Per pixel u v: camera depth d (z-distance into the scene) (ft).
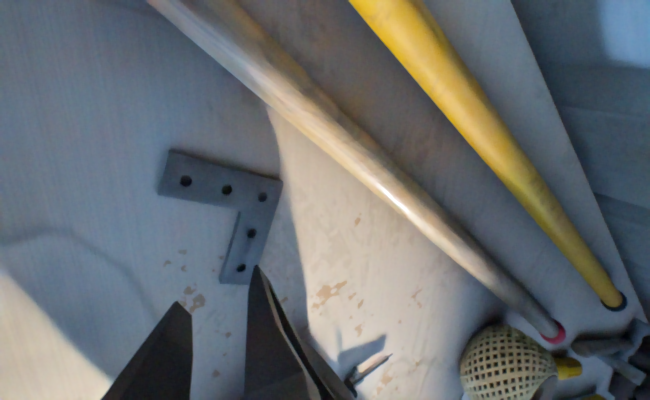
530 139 1.016
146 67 0.469
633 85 1.126
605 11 0.885
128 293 0.557
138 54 0.460
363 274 0.833
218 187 0.562
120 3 0.433
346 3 0.586
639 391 2.597
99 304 0.539
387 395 1.074
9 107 0.412
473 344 1.201
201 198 0.553
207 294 0.632
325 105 0.538
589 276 1.446
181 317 0.459
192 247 0.587
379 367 1.000
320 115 0.536
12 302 0.479
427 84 0.651
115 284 0.542
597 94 1.216
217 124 0.542
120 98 0.466
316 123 0.541
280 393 0.237
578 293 1.683
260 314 0.356
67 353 0.539
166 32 0.468
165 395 0.395
